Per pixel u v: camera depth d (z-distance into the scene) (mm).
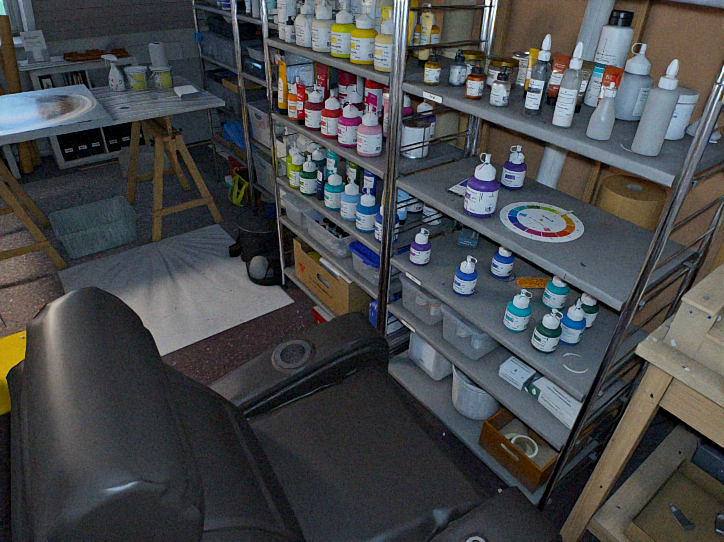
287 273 2524
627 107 1125
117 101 2755
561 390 1446
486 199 1309
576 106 1169
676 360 1008
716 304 942
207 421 1007
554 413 1420
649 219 1403
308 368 1438
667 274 1165
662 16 1383
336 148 1760
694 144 824
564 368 1294
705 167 961
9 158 3599
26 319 2360
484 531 1022
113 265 2763
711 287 990
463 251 1765
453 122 2005
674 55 1394
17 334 2250
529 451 1636
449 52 1849
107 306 869
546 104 1232
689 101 991
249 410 1401
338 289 2152
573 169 1790
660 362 1023
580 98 1156
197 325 2365
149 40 4157
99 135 3951
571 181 1813
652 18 1407
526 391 1499
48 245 2625
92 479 576
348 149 1745
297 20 1744
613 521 1384
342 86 1953
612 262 1179
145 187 3619
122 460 601
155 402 732
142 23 3994
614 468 1266
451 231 2050
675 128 1024
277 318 2431
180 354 2202
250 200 3367
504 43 1842
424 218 1793
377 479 1188
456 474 1204
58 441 619
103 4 3618
